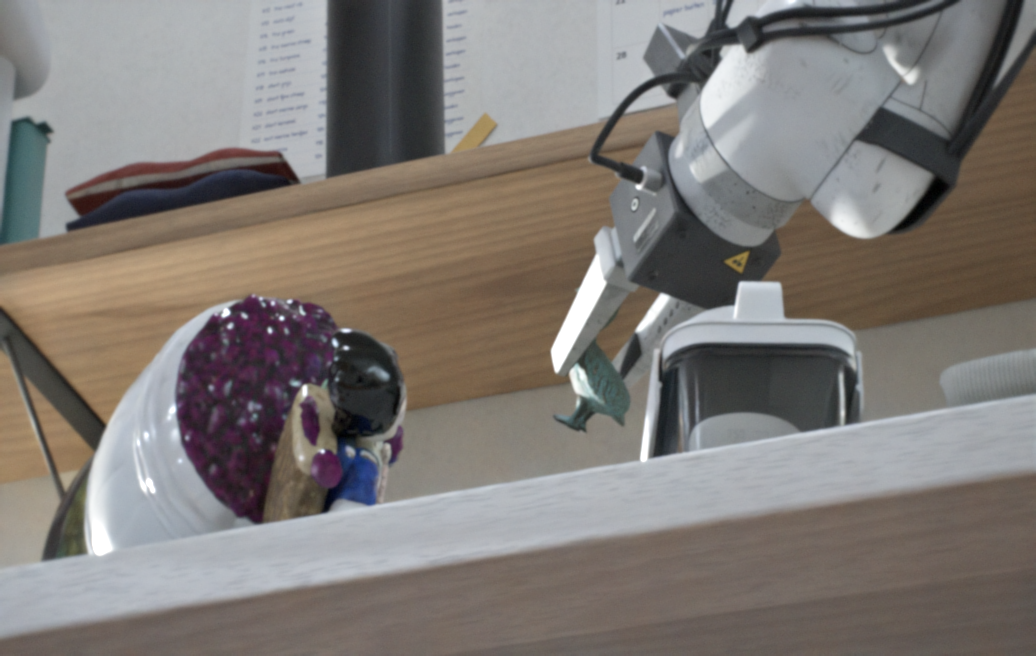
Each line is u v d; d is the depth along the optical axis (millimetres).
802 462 949
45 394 1828
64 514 1315
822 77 1312
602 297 1426
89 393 1835
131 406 1188
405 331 1763
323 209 1641
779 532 957
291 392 1150
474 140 1938
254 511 1132
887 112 1316
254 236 1665
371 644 1041
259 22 2057
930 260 1686
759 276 1410
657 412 1157
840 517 947
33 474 1936
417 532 991
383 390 1083
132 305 1736
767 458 954
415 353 1787
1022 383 979
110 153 2055
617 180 1610
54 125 2086
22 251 1709
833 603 1008
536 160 1601
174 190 1727
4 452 1908
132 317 1749
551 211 1639
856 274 1701
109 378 1817
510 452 1817
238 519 1136
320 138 1988
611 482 972
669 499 961
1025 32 1369
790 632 1030
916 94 1327
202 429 1135
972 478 924
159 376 1159
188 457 1134
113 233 1690
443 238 1666
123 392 1834
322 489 1084
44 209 2053
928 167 1312
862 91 1317
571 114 1920
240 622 1024
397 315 1745
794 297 1725
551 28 1959
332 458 1078
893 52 1381
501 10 1983
